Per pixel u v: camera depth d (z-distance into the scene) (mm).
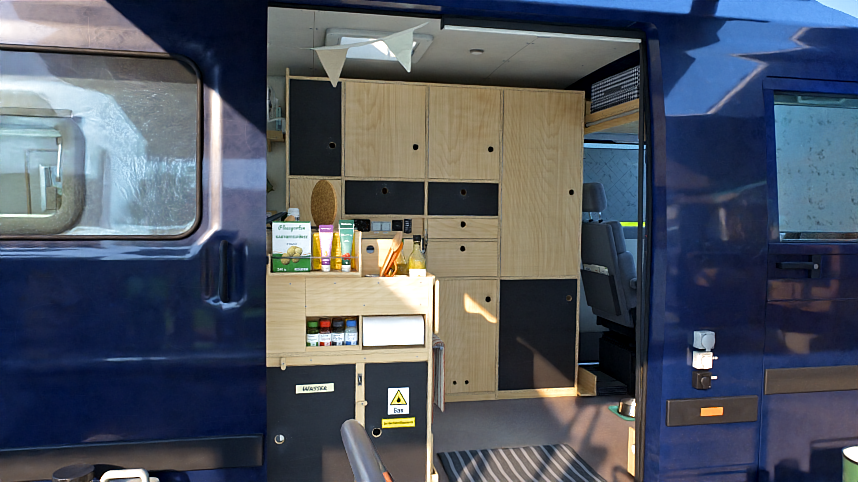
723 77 2286
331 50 2207
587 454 2720
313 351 2119
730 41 2316
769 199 2299
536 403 3427
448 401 3432
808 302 2333
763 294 2291
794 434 2356
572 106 3469
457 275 3398
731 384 2289
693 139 2234
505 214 3430
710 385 2233
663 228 2225
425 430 2211
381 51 3166
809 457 2375
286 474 2124
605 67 3841
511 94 3397
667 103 2223
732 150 2264
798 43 2376
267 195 3715
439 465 2585
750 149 2278
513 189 3431
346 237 2076
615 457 2691
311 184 3218
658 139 2258
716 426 2288
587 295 3896
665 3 2308
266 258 1849
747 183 2273
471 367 3445
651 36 2305
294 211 2364
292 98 3174
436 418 3162
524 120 3420
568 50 3030
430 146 3327
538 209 3466
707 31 2304
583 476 2479
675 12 2292
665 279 2212
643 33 2333
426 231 3320
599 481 2435
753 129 2283
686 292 2229
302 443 2129
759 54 2331
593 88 3502
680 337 2231
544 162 3457
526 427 3048
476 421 3125
